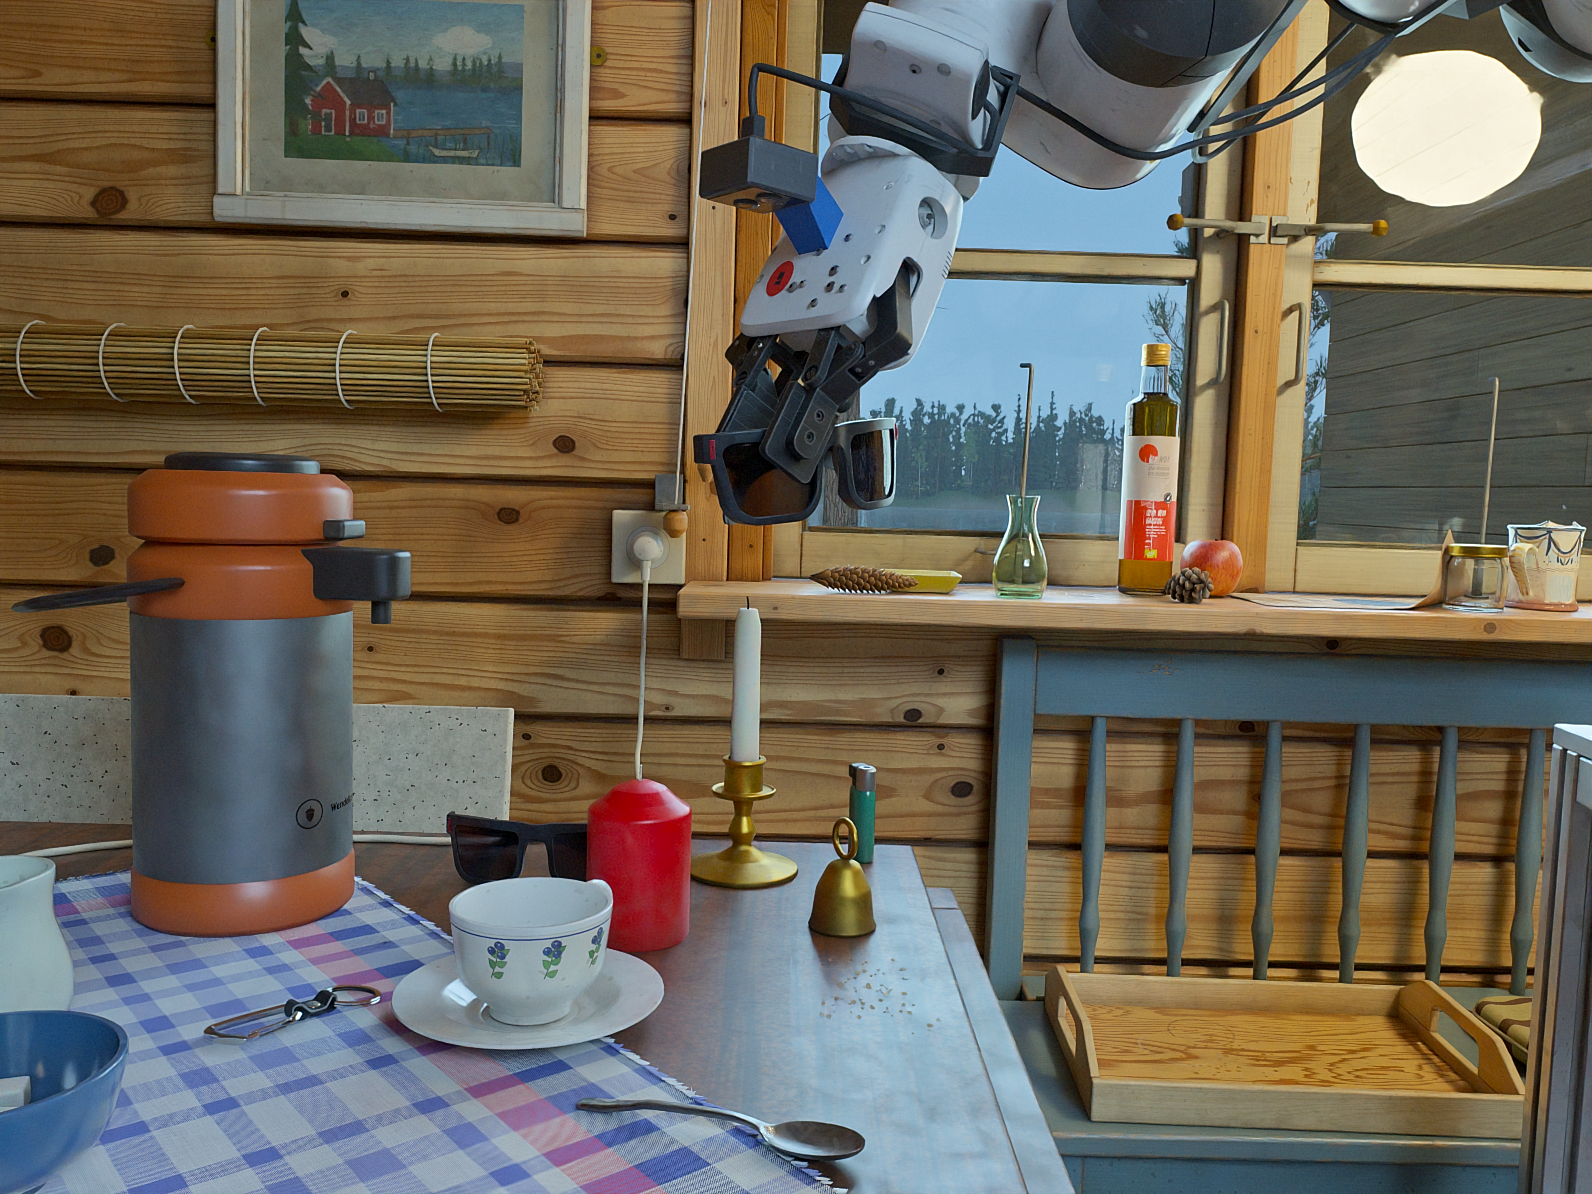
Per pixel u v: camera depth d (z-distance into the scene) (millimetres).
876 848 1020
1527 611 1415
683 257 1486
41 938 621
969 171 659
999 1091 684
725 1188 517
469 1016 662
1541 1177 1006
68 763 1131
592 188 1479
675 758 1535
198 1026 654
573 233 1466
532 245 1489
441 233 1488
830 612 1350
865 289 612
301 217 1459
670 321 1492
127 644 1519
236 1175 516
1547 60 854
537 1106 581
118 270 1483
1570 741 986
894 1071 628
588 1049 641
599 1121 569
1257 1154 1163
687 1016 686
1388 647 1530
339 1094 586
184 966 732
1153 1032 1368
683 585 1506
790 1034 667
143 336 1415
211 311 1487
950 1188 524
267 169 1466
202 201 1477
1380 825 1548
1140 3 594
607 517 1510
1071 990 1313
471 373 1408
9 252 1480
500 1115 571
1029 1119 654
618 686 1527
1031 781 1540
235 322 1488
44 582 1517
